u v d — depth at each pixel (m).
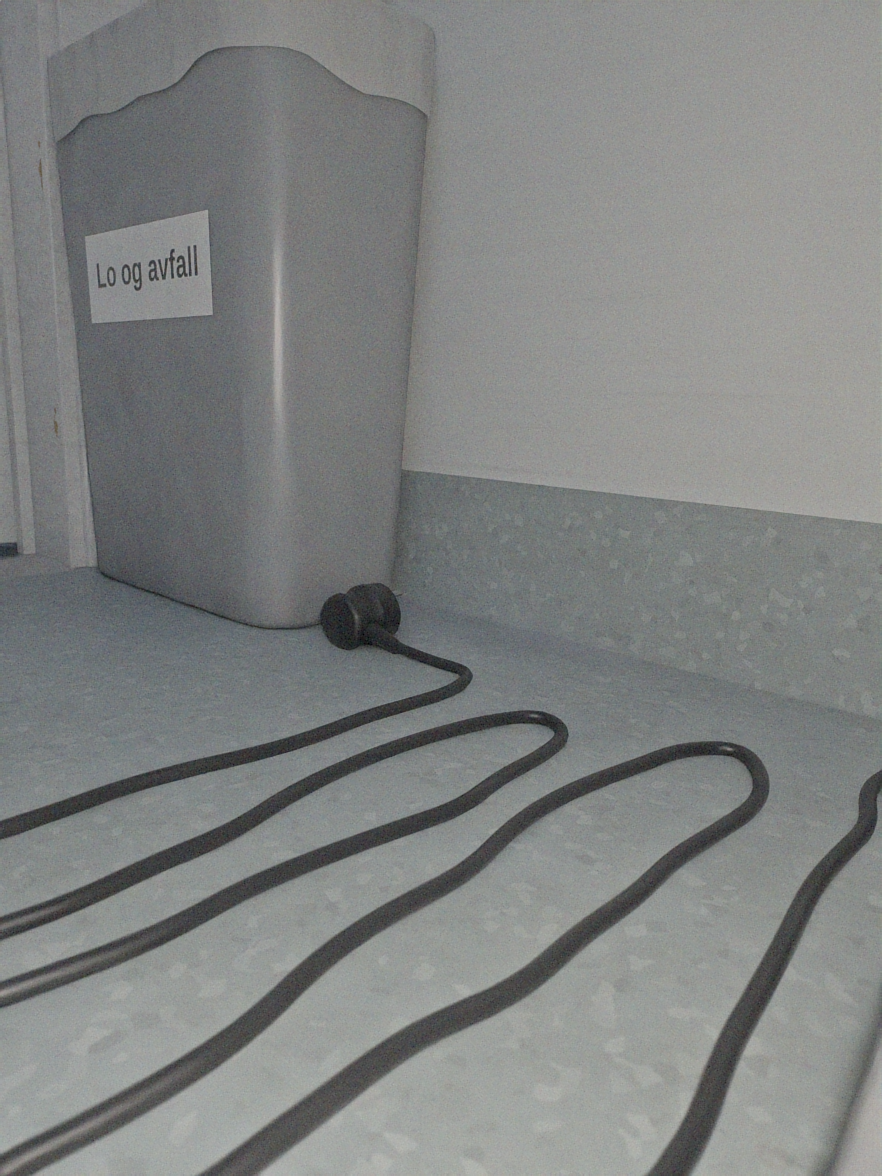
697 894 0.266
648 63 0.464
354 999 0.213
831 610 0.437
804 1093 0.189
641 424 0.497
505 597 0.584
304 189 0.481
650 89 0.465
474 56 0.541
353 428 0.546
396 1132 0.175
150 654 0.487
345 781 0.335
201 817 0.302
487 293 0.560
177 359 0.550
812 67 0.409
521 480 0.563
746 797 0.335
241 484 0.526
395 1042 0.191
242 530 0.534
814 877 0.267
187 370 0.545
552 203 0.517
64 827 0.291
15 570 0.684
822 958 0.237
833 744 0.393
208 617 0.573
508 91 0.527
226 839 0.282
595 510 0.525
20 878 0.260
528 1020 0.208
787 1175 0.169
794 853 0.293
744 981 0.226
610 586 0.525
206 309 0.517
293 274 0.489
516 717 0.400
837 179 0.408
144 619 0.562
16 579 0.664
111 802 0.310
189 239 0.517
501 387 0.563
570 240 0.512
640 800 0.329
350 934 0.230
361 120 0.500
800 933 0.241
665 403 0.485
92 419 0.645
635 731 0.400
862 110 0.397
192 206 0.510
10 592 0.621
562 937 0.232
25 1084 0.183
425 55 0.524
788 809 0.326
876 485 0.416
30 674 0.445
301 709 0.411
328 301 0.510
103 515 0.660
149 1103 0.175
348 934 0.229
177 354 0.549
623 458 0.509
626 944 0.240
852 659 0.433
